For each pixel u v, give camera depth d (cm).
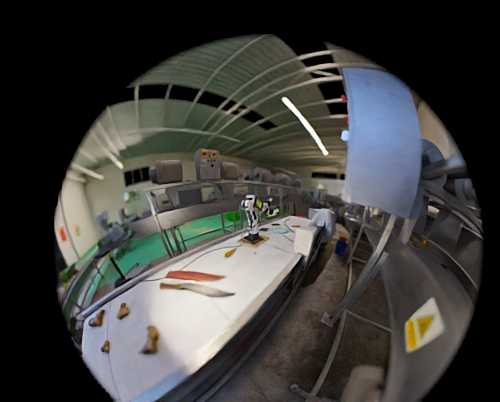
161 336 22.6
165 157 528.2
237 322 31.6
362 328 77.1
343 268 169.3
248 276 56.0
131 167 339.7
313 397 19.8
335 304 109.2
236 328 29.7
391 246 42.9
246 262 66.9
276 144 734.2
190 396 26.9
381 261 48.3
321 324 90.0
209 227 356.5
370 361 46.1
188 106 175.8
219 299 42.2
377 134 14.7
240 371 54.2
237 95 190.7
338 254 211.7
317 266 175.5
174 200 107.7
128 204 439.7
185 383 15.5
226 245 86.6
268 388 43.8
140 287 38.3
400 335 14.3
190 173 773.5
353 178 28.2
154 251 201.1
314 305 110.8
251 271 59.6
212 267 61.0
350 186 30.2
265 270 60.8
